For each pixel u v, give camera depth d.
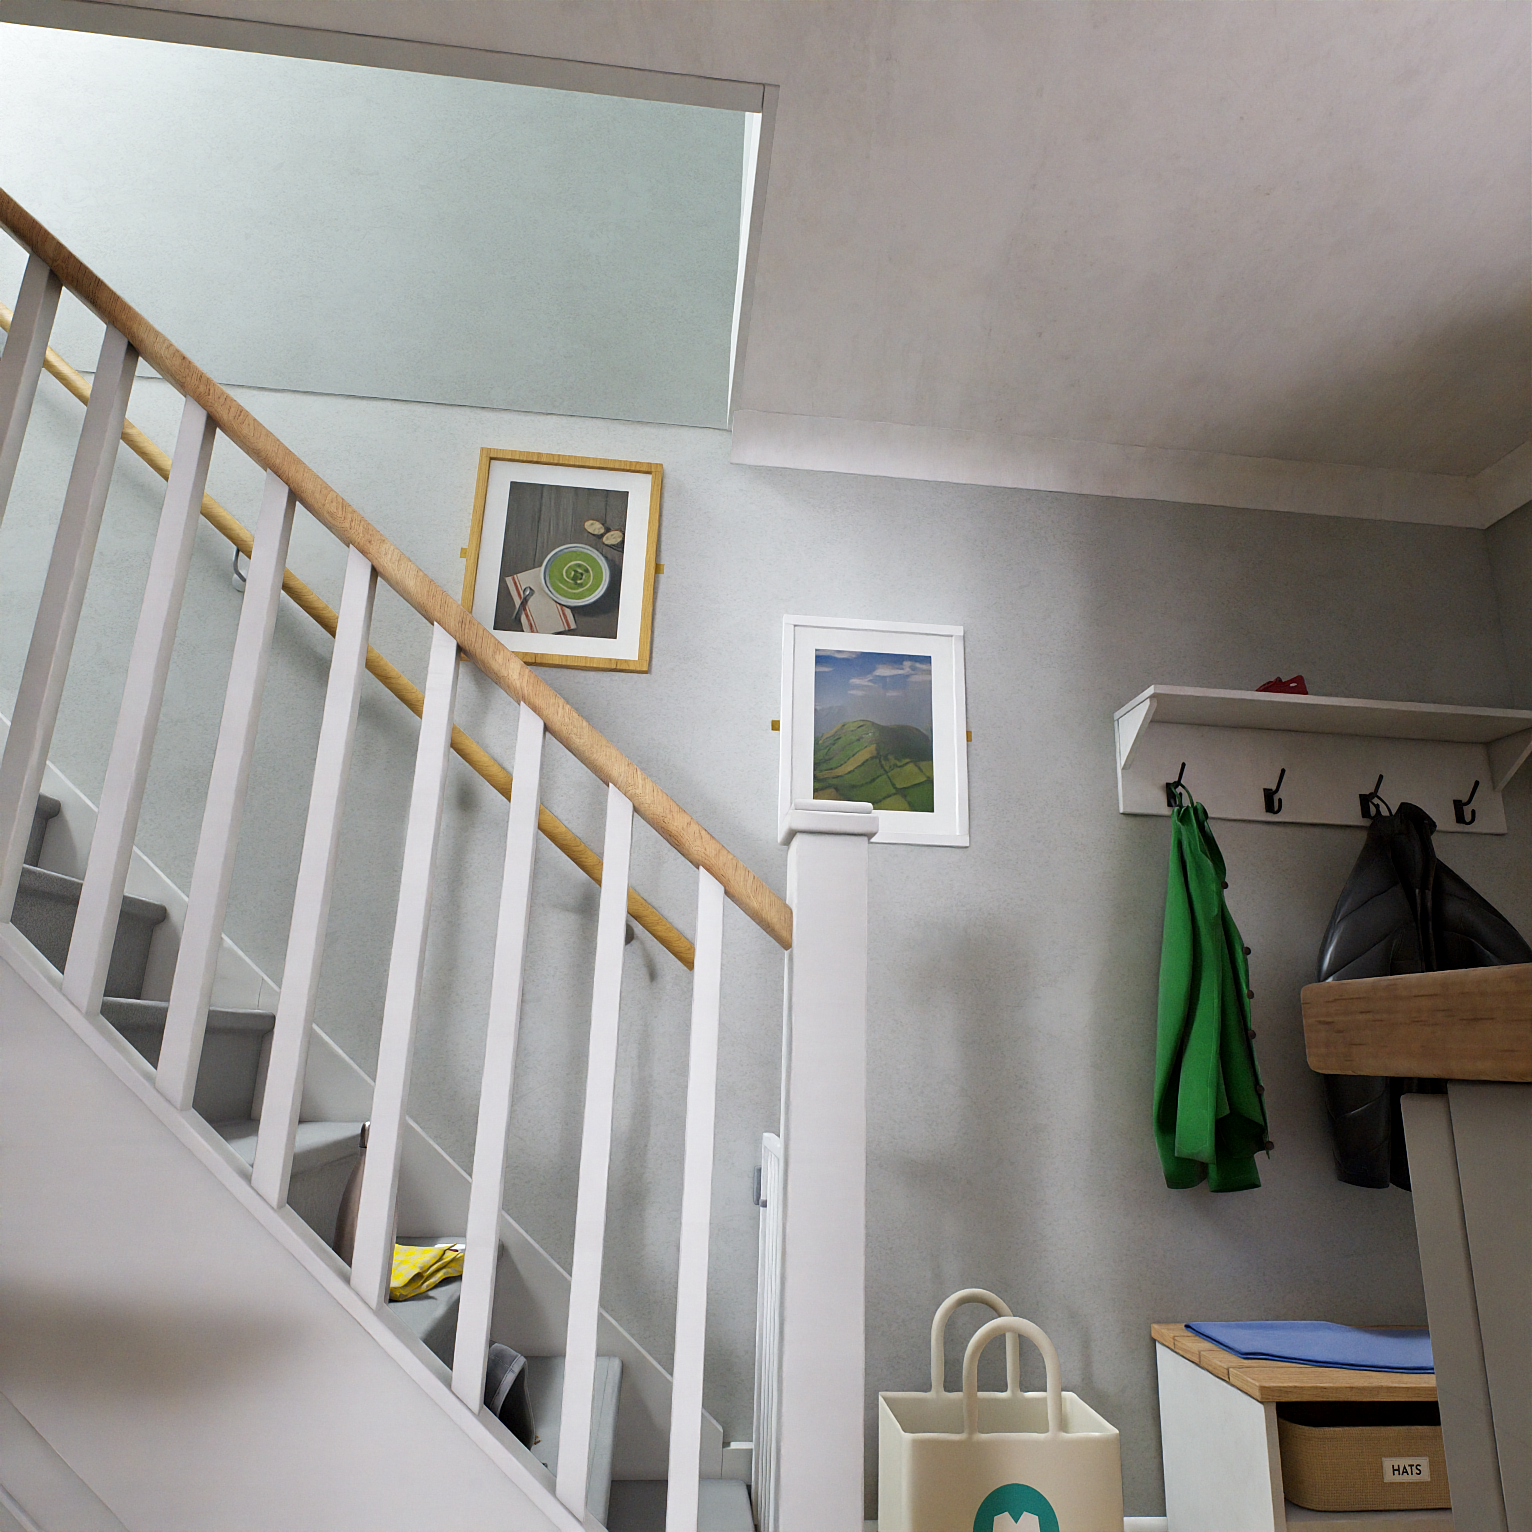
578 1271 1.118
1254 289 1.942
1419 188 1.707
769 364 2.199
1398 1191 2.136
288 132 2.521
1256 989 2.217
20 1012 1.125
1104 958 2.199
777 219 1.814
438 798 1.239
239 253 2.418
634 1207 1.970
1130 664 2.390
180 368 1.333
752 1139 2.025
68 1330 1.052
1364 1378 1.683
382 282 2.439
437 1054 2.004
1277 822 2.325
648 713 2.232
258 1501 1.031
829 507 2.413
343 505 1.309
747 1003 2.093
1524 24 1.435
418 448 2.339
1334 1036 0.242
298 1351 1.069
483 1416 1.083
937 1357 1.869
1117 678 2.377
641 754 2.207
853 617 2.345
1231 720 2.313
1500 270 1.876
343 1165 1.723
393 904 2.069
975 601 2.390
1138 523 2.493
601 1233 1.131
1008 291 1.967
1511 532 2.513
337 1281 1.083
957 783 2.241
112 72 2.511
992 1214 2.037
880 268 1.920
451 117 2.585
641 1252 1.950
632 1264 1.943
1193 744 2.334
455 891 2.089
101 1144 1.100
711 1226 1.976
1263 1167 2.119
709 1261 1.959
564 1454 1.072
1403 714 2.238
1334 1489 1.640
